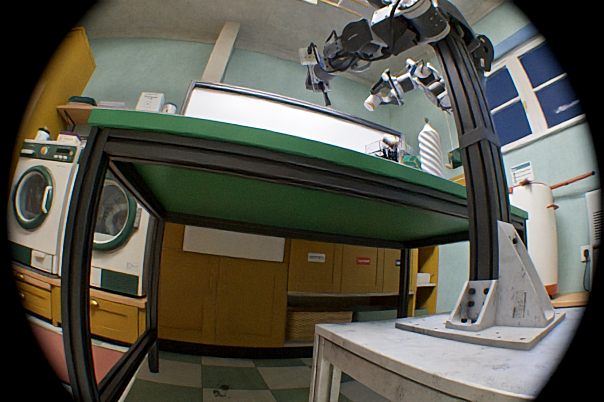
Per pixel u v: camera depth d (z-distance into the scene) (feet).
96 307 3.400
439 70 6.965
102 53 5.910
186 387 2.791
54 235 3.387
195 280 4.347
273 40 7.814
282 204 2.765
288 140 1.535
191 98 4.143
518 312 0.833
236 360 4.362
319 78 1.894
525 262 0.985
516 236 1.070
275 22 6.966
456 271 5.883
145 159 1.339
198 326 4.188
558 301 2.333
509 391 0.351
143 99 5.499
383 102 2.696
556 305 2.292
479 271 1.121
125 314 3.610
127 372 1.621
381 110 9.510
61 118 4.777
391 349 0.892
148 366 3.103
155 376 2.840
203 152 1.413
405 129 8.637
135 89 6.293
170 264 4.234
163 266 4.179
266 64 8.076
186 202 2.961
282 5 6.234
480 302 1.045
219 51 6.458
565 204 3.185
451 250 6.180
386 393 0.759
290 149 1.528
